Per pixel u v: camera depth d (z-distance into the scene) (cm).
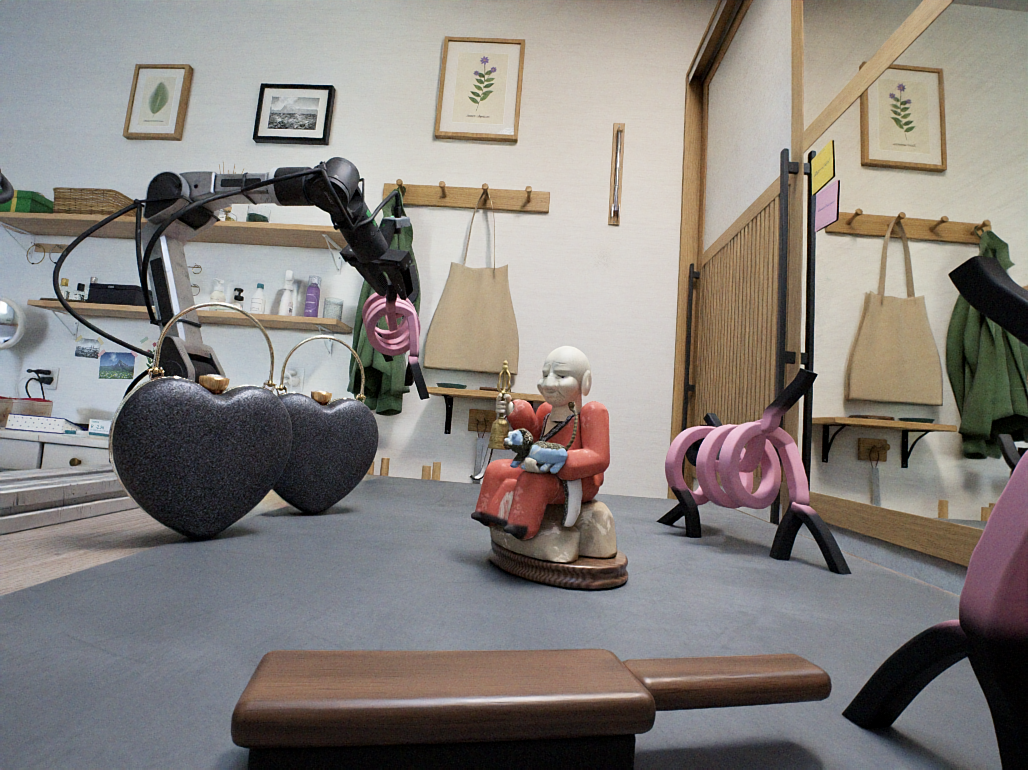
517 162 203.0
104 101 212.6
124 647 27.2
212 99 210.6
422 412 195.7
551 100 204.8
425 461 194.0
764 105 141.4
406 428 195.4
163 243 79.8
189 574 40.1
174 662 26.2
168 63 212.9
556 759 18.8
